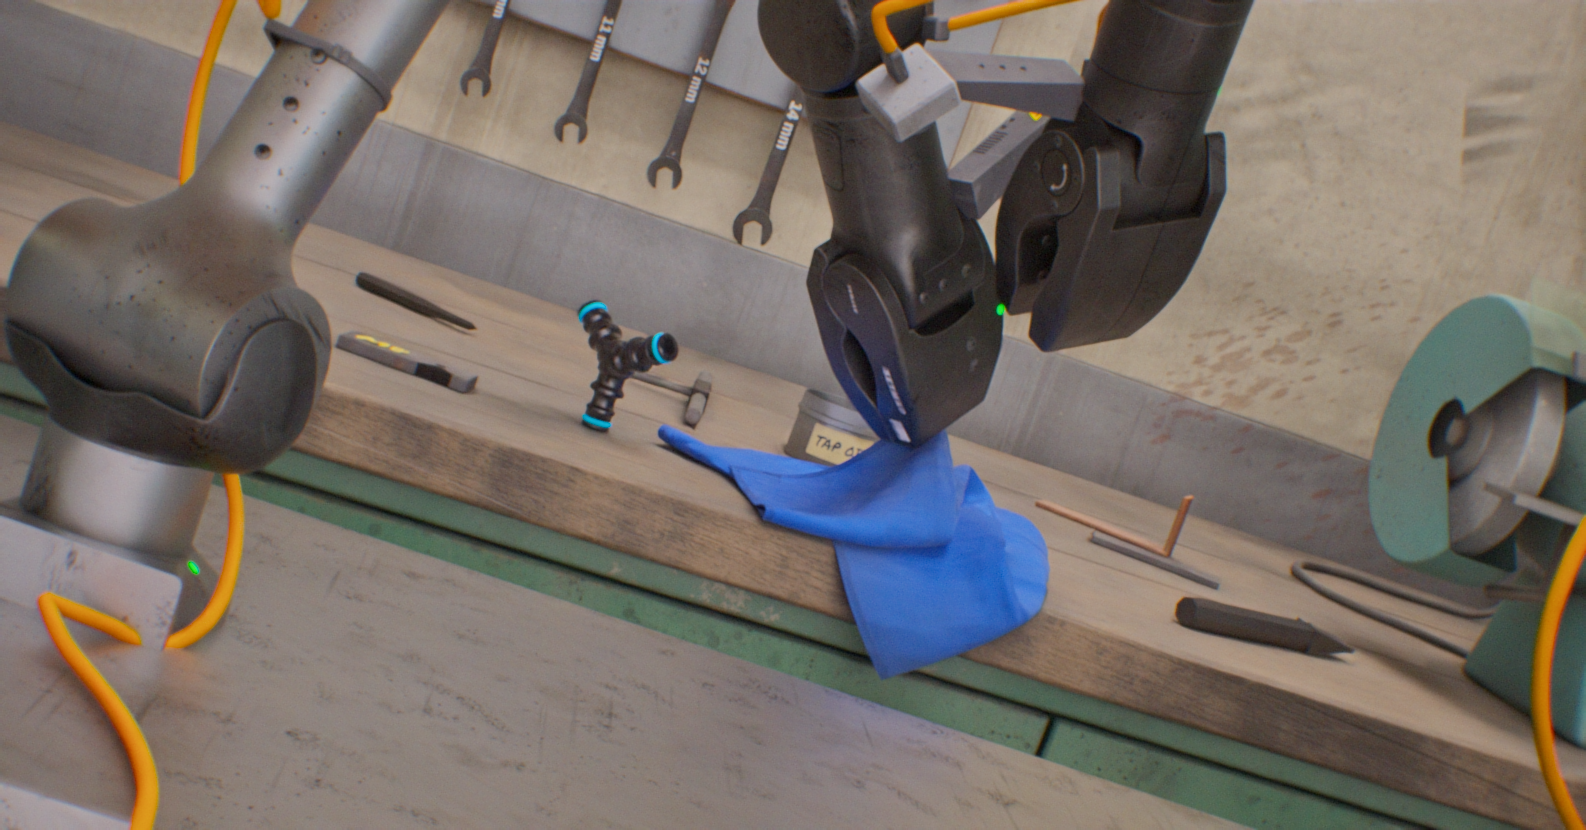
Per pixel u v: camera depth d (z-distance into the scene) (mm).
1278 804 1317
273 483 1181
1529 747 1365
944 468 1267
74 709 743
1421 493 1464
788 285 1879
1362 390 1985
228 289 827
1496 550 1452
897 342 1220
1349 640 1542
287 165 861
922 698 1266
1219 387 1962
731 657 1123
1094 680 1258
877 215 1201
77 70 1750
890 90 1086
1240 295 1949
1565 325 1425
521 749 866
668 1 1796
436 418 1169
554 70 1812
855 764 1011
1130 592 1409
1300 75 1918
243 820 702
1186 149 1131
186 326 821
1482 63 1944
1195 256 1185
